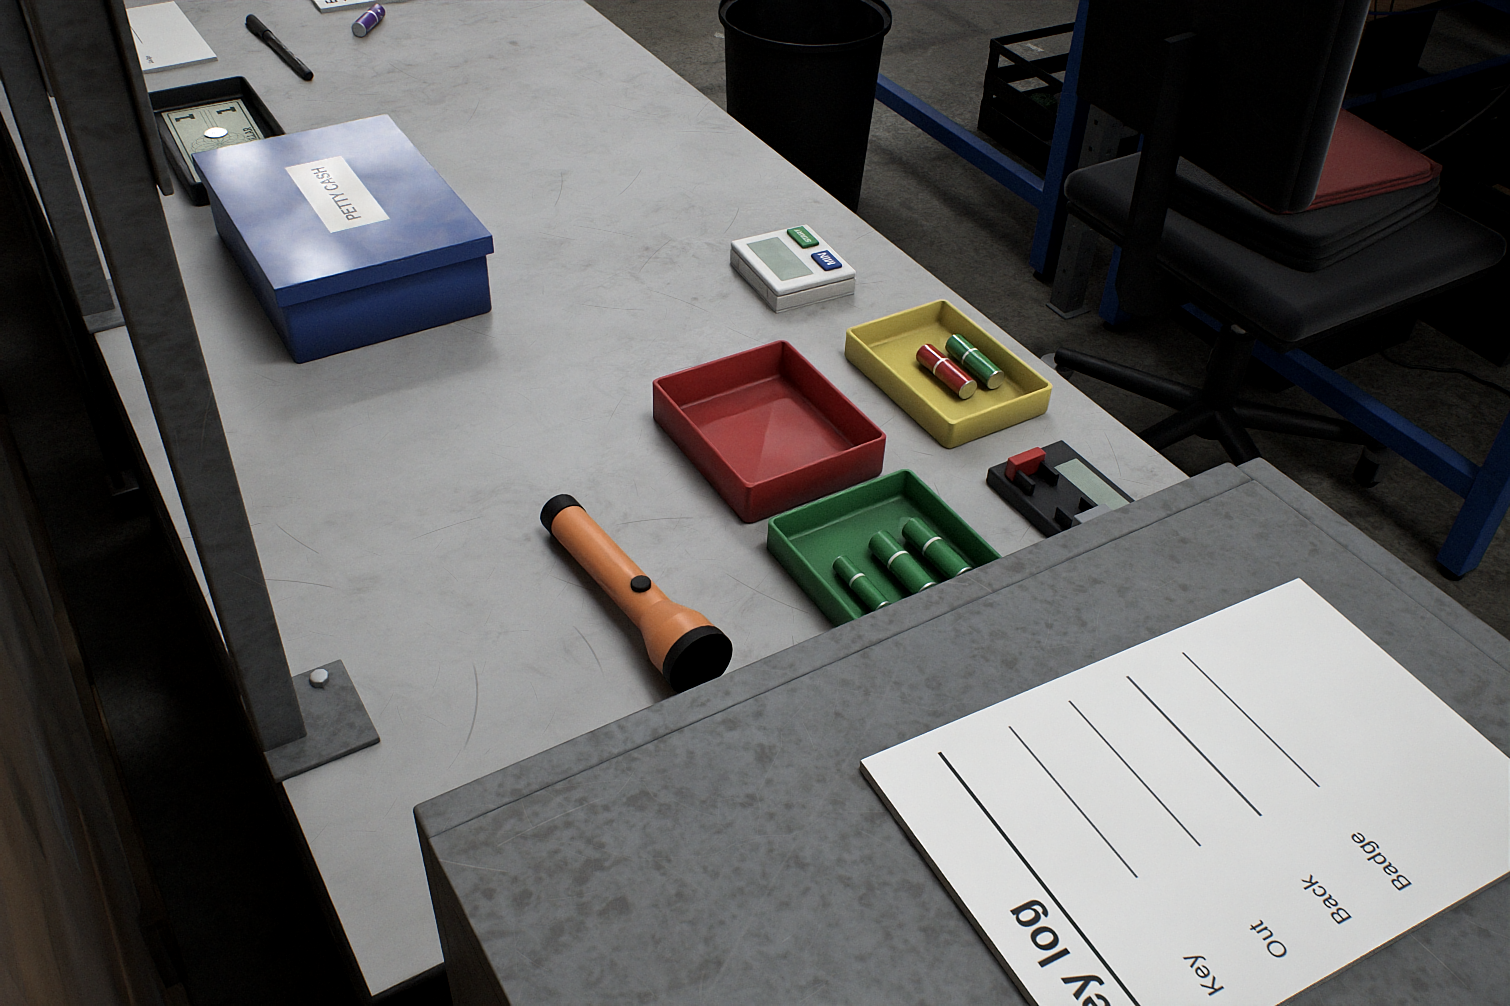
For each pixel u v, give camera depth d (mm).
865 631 550
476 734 680
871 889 460
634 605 718
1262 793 490
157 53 1260
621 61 1296
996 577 577
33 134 851
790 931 446
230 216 929
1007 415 877
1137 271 1904
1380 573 592
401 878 616
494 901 451
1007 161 2761
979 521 816
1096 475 834
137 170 470
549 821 475
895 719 516
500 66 1277
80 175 474
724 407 887
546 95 1234
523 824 474
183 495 556
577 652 724
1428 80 3099
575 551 758
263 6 1363
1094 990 429
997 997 432
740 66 2670
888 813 483
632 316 968
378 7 1337
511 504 811
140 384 886
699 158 1153
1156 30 1740
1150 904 454
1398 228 1939
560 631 735
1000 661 540
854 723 514
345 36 1315
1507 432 1962
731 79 2722
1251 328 1846
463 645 725
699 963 436
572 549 761
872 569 777
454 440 855
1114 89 1845
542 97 1231
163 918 1483
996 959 442
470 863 461
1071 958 437
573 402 889
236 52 1278
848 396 906
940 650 544
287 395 883
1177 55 1688
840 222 1080
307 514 798
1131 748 503
